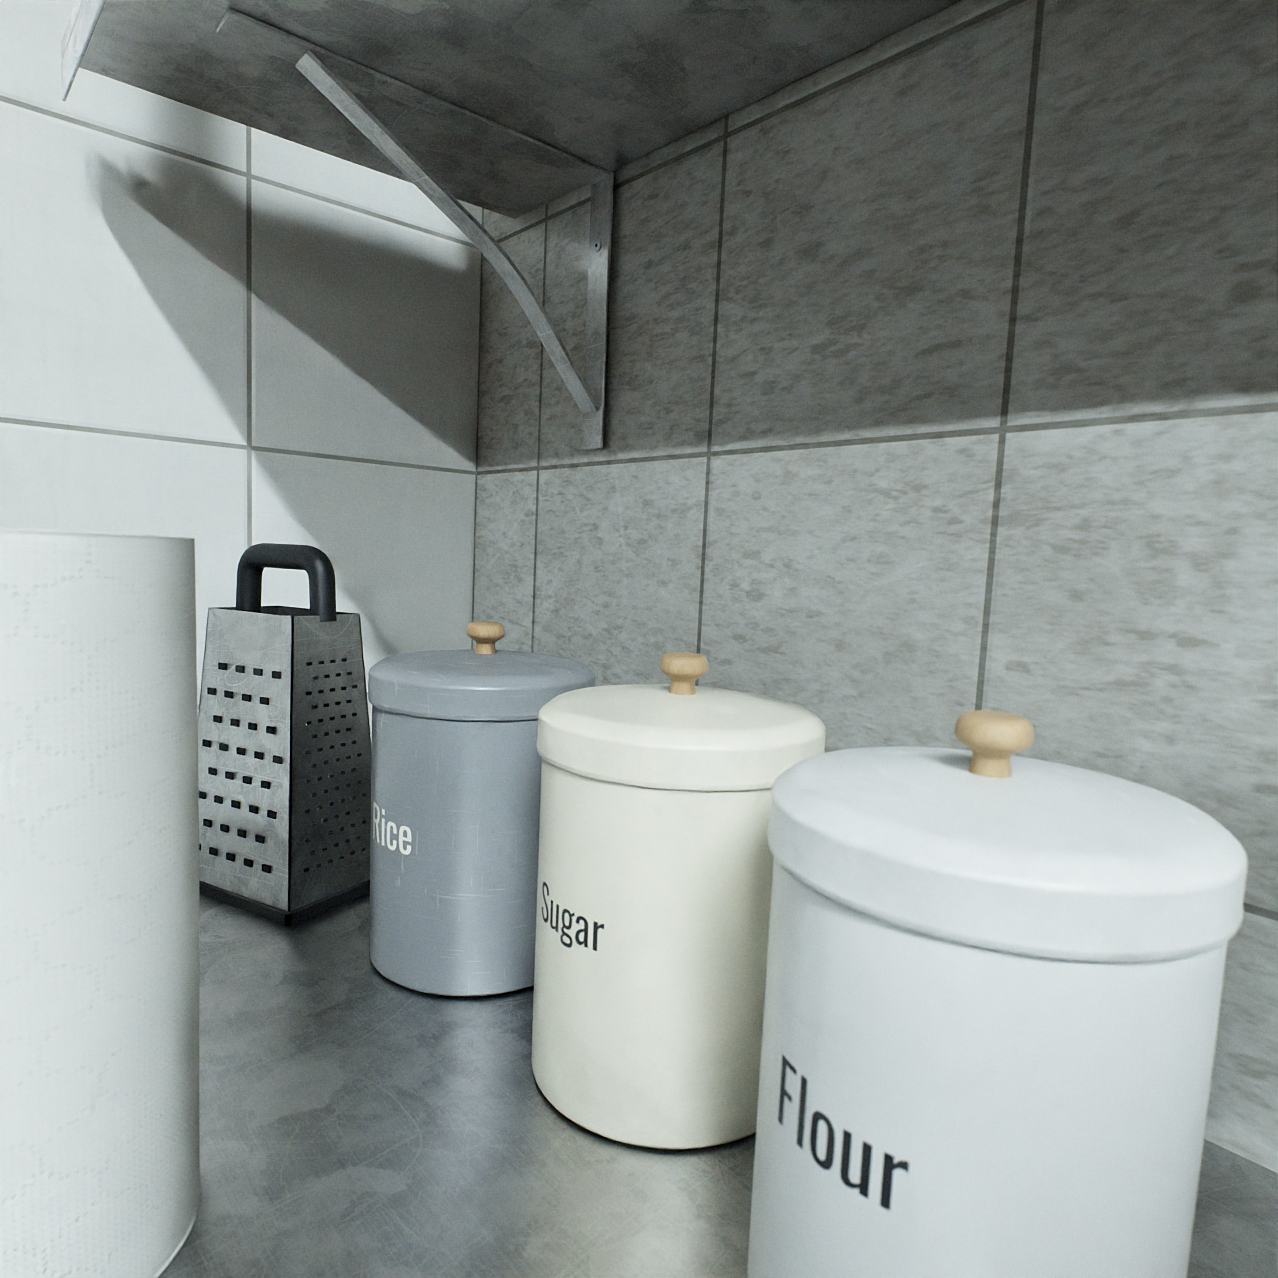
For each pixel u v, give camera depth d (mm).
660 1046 325
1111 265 374
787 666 518
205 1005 419
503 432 749
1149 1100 196
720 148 545
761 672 534
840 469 484
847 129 473
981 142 416
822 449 493
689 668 360
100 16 459
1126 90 367
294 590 688
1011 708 414
